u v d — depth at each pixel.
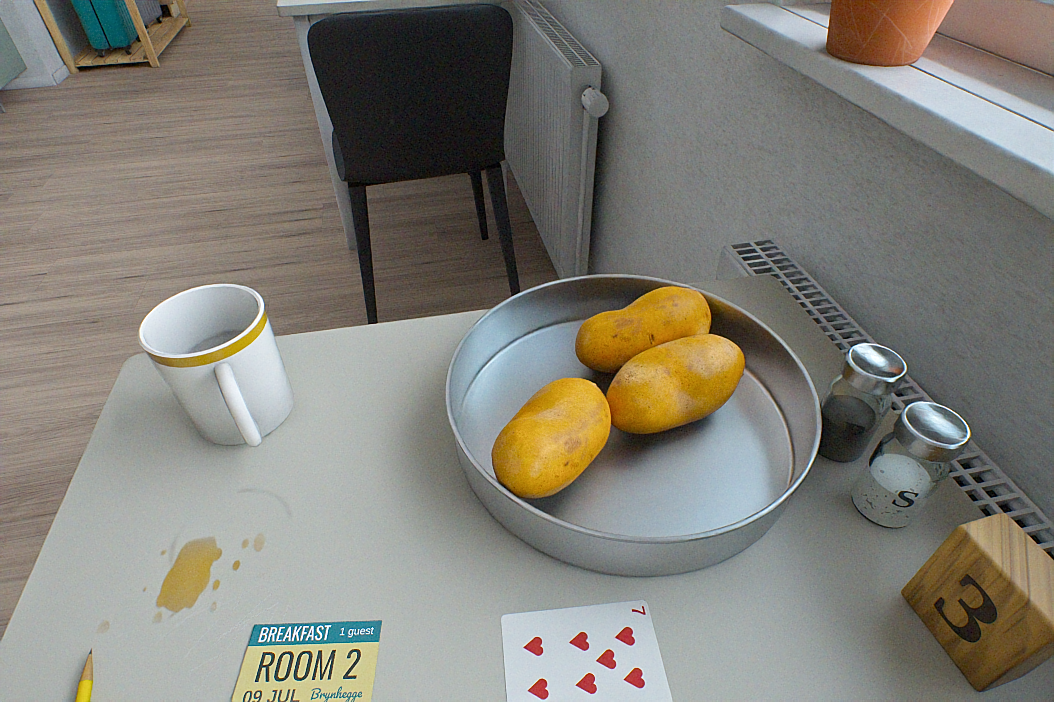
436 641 0.341
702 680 0.324
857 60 0.550
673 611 0.352
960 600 0.315
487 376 0.500
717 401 0.435
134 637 0.344
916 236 0.573
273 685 0.323
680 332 0.465
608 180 1.444
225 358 0.394
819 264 0.720
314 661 0.332
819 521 0.396
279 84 3.332
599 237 1.585
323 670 0.329
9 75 3.133
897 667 0.327
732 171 0.884
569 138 1.380
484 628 0.346
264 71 3.509
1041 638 0.275
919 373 0.594
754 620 0.348
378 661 0.333
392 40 1.160
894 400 0.544
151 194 2.369
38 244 2.099
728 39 0.842
